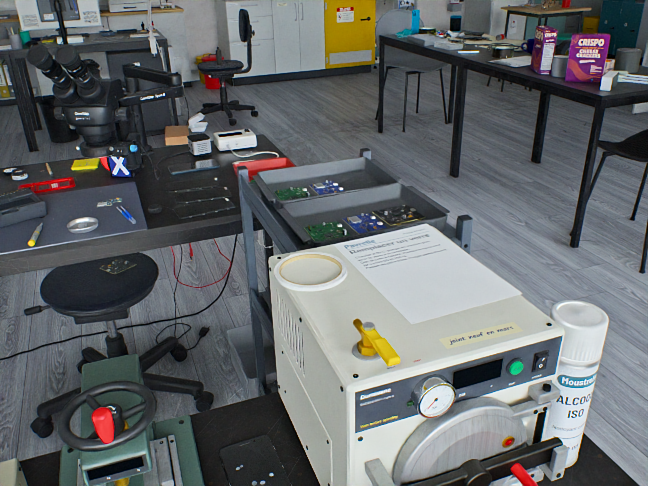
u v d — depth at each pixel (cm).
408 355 58.9
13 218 146.5
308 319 65.2
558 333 62.1
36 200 151.5
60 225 147.3
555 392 62.8
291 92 606.5
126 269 176.6
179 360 215.5
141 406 62.3
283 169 135.6
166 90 168.9
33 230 145.1
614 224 310.3
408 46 401.5
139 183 173.2
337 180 136.6
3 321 243.1
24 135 489.1
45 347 226.4
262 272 274.1
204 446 81.3
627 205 331.7
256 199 122.7
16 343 229.2
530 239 297.3
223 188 166.5
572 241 287.2
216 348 223.1
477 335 61.5
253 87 632.5
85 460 60.1
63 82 138.3
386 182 131.4
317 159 415.9
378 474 58.2
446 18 755.4
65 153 442.8
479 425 59.9
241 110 545.3
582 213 279.5
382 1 716.1
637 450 173.9
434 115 512.8
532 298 248.6
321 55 653.3
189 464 75.0
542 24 740.0
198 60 644.2
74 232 142.7
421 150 428.0
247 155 193.8
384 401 57.1
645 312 237.3
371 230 112.1
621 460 170.7
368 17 652.7
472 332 62.0
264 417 86.0
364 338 58.3
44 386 206.1
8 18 553.2
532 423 67.0
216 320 239.9
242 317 241.3
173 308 248.7
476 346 59.9
